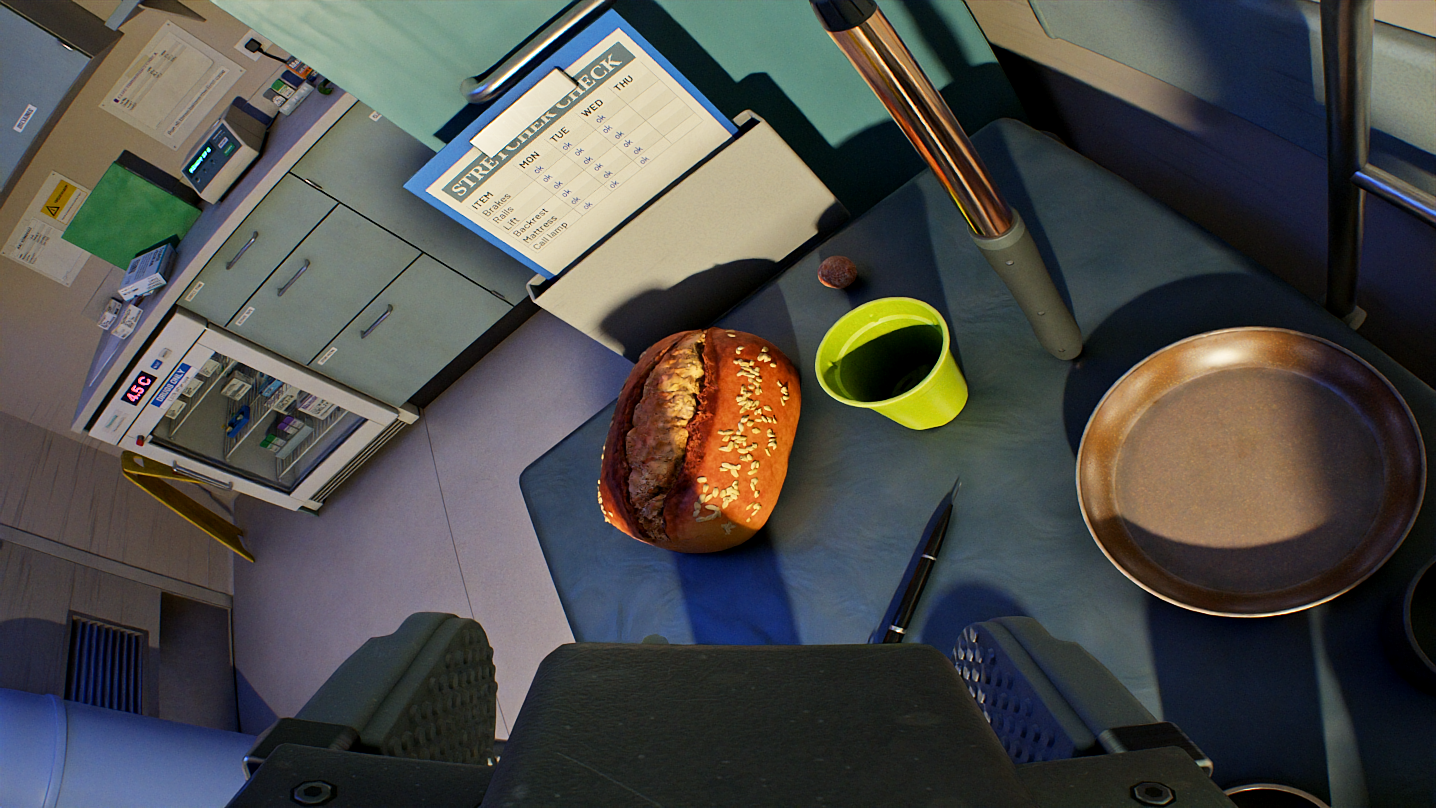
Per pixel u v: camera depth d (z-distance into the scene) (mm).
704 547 597
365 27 593
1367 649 338
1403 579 341
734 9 697
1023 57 881
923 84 317
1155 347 495
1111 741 83
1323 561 369
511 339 2330
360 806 63
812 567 572
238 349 1938
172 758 1607
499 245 675
